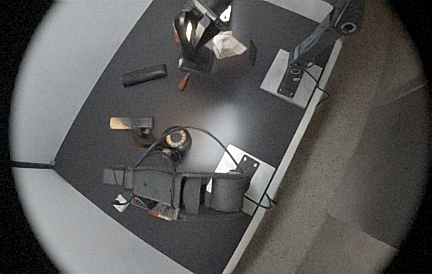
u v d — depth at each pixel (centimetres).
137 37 90.6
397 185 84.2
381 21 160.3
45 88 65.3
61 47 63.8
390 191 87.3
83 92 84.0
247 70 82.4
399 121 104.4
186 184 33.8
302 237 135.7
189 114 81.2
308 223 137.1
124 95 85.5
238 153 74.9
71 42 66.7
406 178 80.0
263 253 136.2
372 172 109.9
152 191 38.3
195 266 70.4
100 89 87.4
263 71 81.7
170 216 70.5
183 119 81.0
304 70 64.6
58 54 64.1
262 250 136.7
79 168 81.5
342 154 143.5
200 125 79.9
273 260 134.6
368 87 150.6
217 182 34.2
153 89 84.7
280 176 73.9
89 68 80.9
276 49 83.0
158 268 62.5
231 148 75.5
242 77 82.0
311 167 144.1
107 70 88.9
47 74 63.5
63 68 69.0
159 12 92.2
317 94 78.2
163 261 67.8
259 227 139.9
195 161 77.5
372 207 94.9
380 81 150.5
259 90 80.3
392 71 136.6
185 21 42.2
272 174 72.5
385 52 154.5
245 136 77.5
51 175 77.1
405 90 106.4
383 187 94.0
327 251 113.6
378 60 153.8
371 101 148.0
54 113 74.1
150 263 62.8
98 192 78.8
